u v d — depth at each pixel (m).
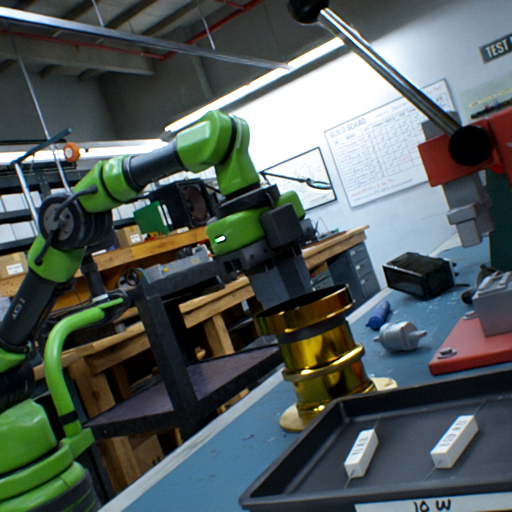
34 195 4.148
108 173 0.653
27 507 0.731
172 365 1.770
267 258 0.603
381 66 0.512
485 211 0.573
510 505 0.271
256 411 0.606
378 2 6.259
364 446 0.383
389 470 0.359
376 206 6.687
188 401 1.782
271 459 0.458
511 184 0.500
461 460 0.340
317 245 4.797
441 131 0.530
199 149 0.611
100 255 3.771
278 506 0.328
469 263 1.073
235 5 6.008
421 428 0.405
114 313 1.154
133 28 6.845
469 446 0.353
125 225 5.233
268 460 0.458
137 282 3.335
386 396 0.450
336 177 6.842
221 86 7.310
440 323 0.701
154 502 0.455
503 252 0.819
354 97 6.569
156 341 1.778
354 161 6.696
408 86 0.505
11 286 3.183
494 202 0.812
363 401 0.460
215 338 3.494
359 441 0.394
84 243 0.689
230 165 0.608
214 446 0.540
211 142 0.600
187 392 1.789
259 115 7.146
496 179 0.805
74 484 0.771
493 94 5.893
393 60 6.300
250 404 0.654
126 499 0.493
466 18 5.898
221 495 0.423
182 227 4.709
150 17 6.718
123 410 2.142
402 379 0.540
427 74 6.168
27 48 5.806
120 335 2.717
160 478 0.515
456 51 5.998
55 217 0.662
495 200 0.811
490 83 5.886
